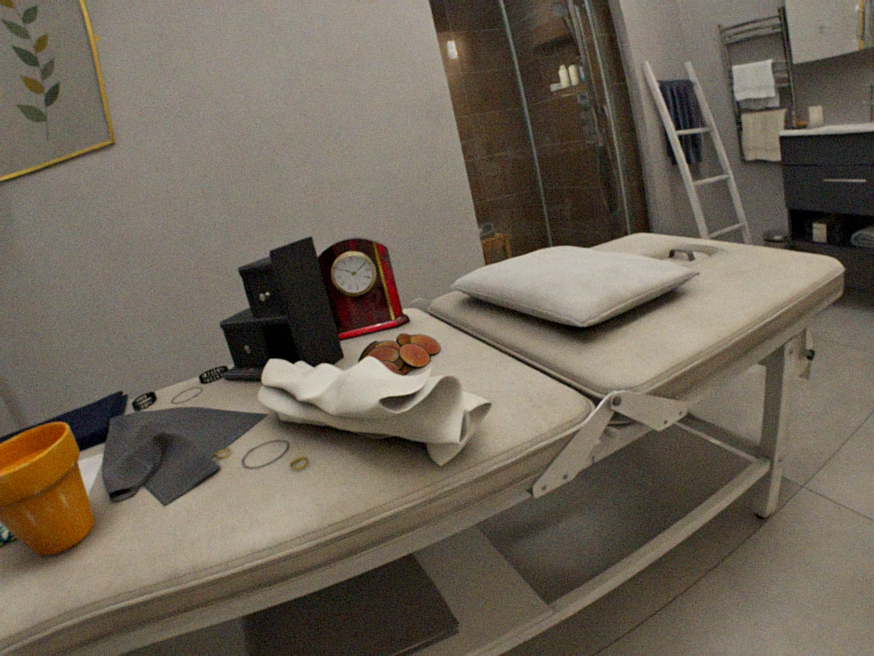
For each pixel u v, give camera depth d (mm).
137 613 423
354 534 508
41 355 1627
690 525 875
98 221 1643
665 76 2581
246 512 519
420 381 548
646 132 2601
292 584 504
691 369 674
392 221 2131
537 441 585
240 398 844
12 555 470
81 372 1713
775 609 789
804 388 1482
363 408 503
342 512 510
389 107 2021
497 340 917
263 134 1844
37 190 1511
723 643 762
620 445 721
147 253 1752
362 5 1874
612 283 799
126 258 1720
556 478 602
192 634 804
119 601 416
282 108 1850
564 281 834
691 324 743
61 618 394
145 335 1805
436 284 2270
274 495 543
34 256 1553
